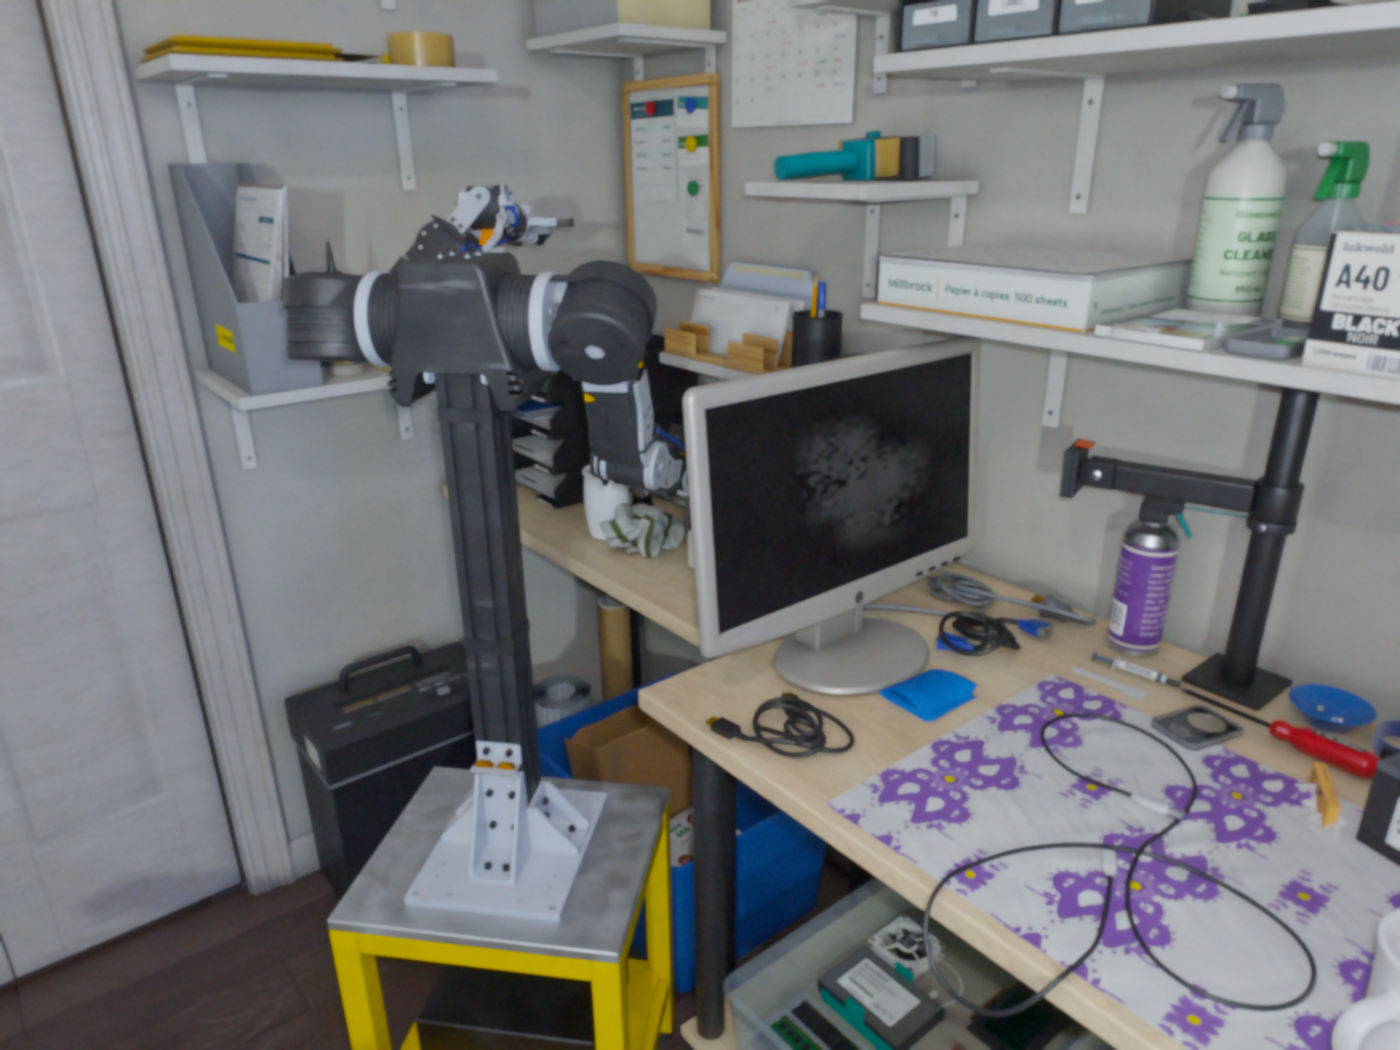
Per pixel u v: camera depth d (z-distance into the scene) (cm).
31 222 137.7
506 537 111.5
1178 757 99.9
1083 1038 108.8
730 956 153.9
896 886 85.9
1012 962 77.0
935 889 82.3
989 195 131.1
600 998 113.8
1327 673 111.7
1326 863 85.4
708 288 182.2
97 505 153.3
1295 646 113.8
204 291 143.9
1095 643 124.1
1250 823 90.6
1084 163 119.2
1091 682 115.0
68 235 140.9
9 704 153.6
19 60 131.9
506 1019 128.9
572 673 221.6
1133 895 82.0
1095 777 97.5
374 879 122.6
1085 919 79.5
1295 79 100.1
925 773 98.3
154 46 129.3
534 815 123.5
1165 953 76.1
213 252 134.2
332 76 133.4
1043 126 122.8
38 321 142.1
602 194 191.4
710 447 98.1
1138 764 99.5
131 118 137.8
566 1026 127.8
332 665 183.3
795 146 156.5
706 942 125.1
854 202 149.7
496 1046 128.3
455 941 114.1
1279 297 106.2
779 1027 132.1
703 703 111.4
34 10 131.4
